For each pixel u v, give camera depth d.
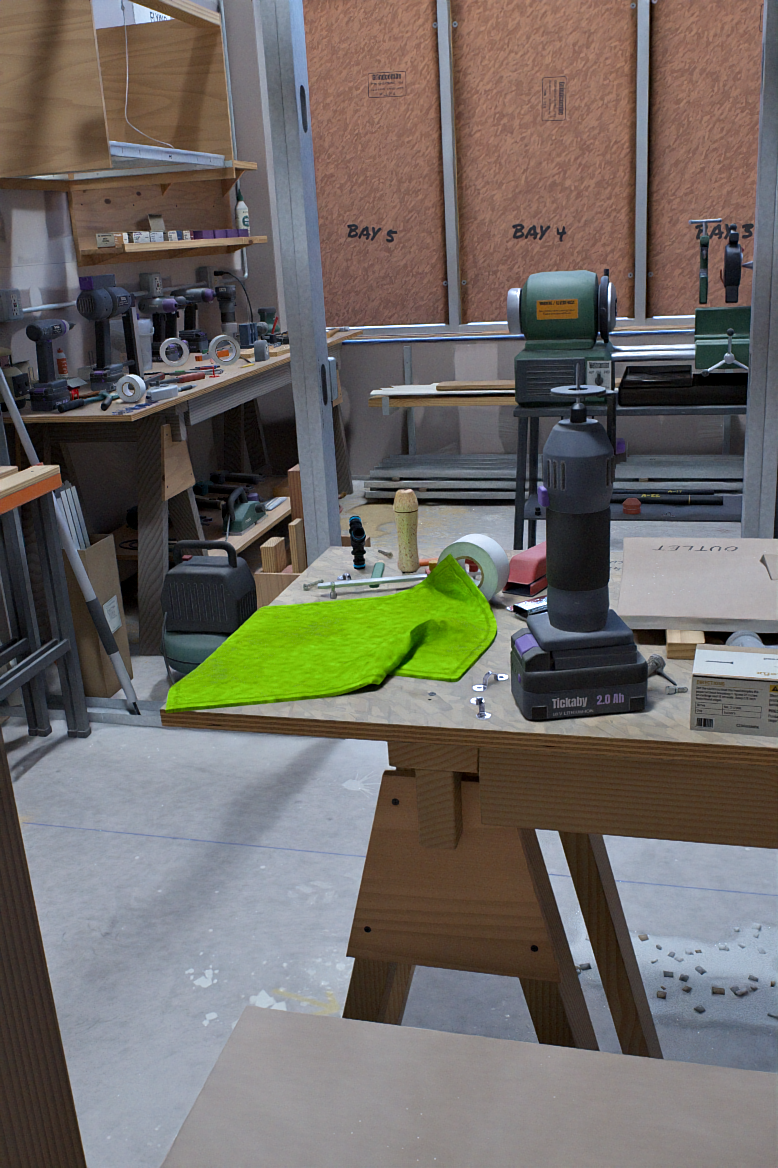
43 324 3.166
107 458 4.189
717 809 0.946
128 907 2.122
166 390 3.289
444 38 4.964
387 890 1.120
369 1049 1.014
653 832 0.970
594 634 0.959
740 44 4.710
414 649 1.142
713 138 4.858
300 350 2.471
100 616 2.889
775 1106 0.919
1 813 0.691
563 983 1.143
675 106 4.856
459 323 5.385
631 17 4.785
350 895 2.120
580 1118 0.920
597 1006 1.778
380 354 5.415
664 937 1.935
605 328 3.407
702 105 4.826
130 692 2.943
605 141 4.977
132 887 2.188
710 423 5.114
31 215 3.643
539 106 5.001
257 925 2.043
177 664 3.027
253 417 5.262
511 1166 0.877
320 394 2.506
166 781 2.614
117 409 3.150
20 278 3.594
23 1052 0.720
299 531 2.849
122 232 3.983
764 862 2.144
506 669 1.094
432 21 4.999
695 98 4.824
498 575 1.252
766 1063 1.634
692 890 2.069
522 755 0.978
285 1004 1.826
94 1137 1.571
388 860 1.108
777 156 2.098
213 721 1.038
